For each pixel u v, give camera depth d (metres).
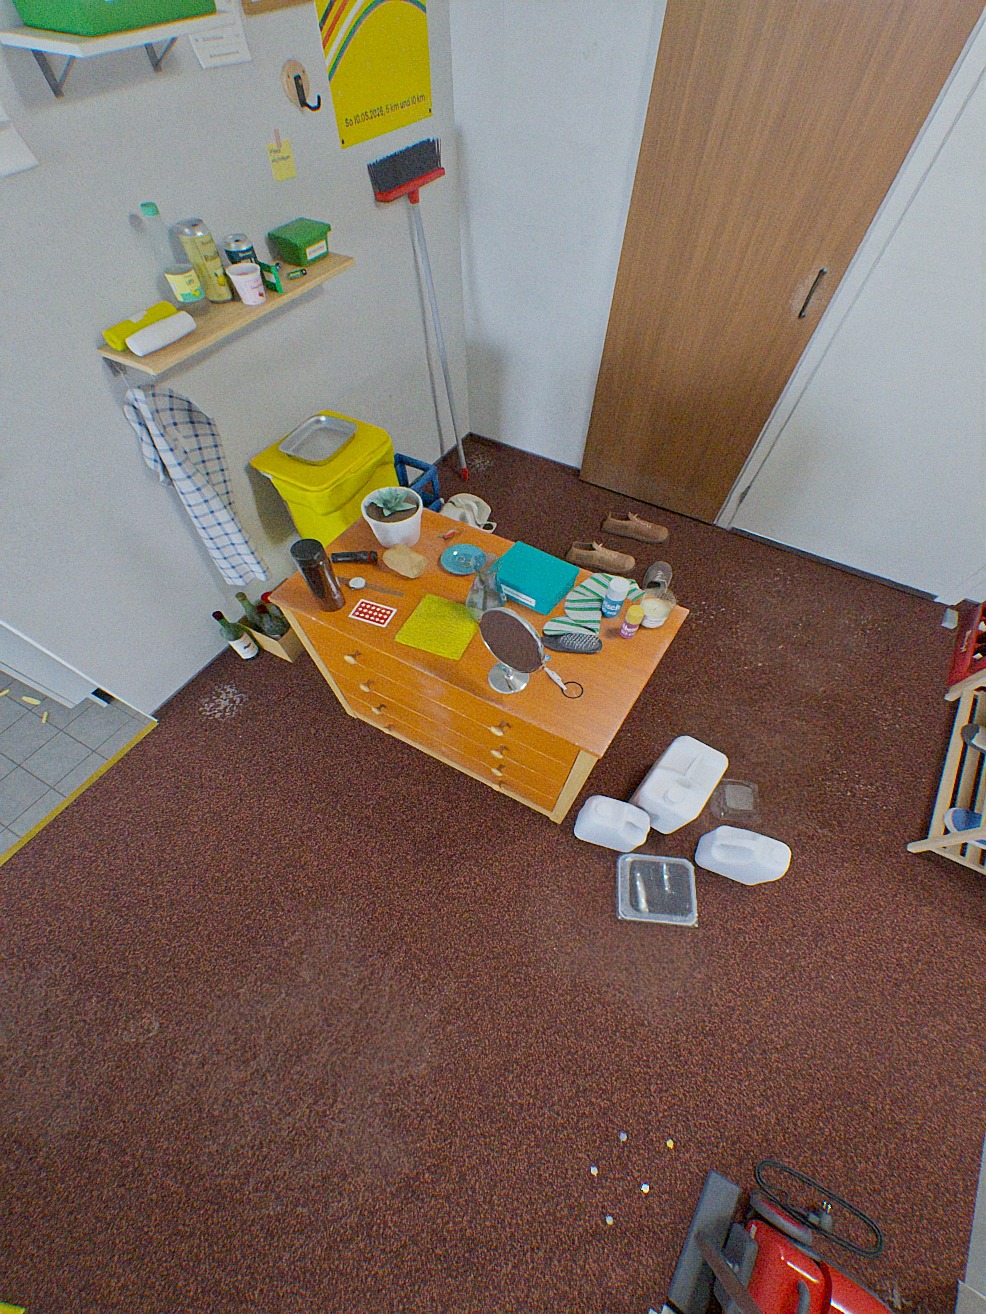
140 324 1.221
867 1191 1.314
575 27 1.454
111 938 1.604
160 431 1.384
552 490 2.666
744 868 1.537
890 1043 1.472
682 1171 1.332
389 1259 1.250
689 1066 1.444
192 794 1.839
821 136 1.371
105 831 1.772
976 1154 1.350
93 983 1.542
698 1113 1.392
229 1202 1.300
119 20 0.877
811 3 1.216
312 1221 1.283
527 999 1.524
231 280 1.415
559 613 1.289
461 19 1.551
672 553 2.442
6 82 0.929
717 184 1.541
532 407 2.514
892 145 1.326
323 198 1.514
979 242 1.395
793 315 1.704
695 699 2.041
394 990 1.535
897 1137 1.367
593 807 1.574
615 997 1.527
